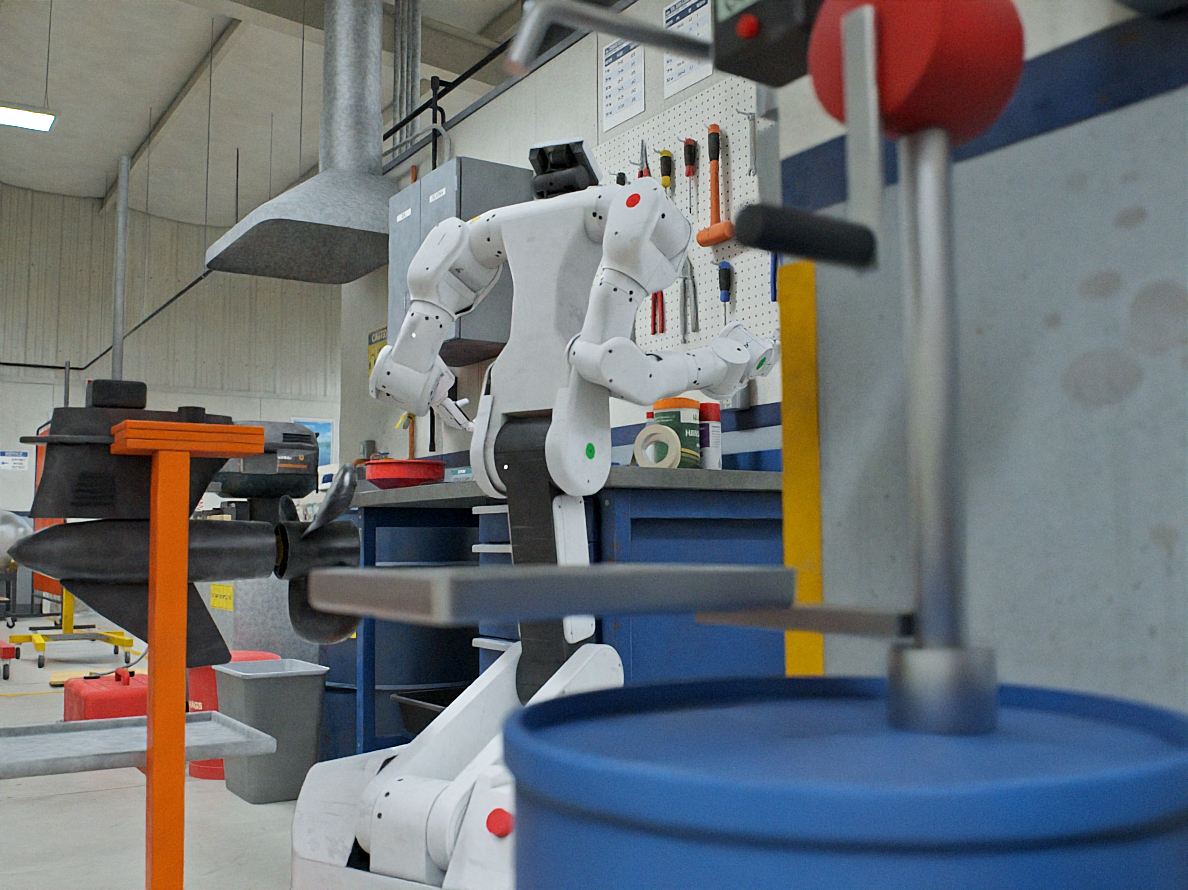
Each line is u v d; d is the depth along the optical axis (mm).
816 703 734
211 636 1988
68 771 1715
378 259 4958
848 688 758
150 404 12400
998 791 417
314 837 1830
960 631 630
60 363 11928
